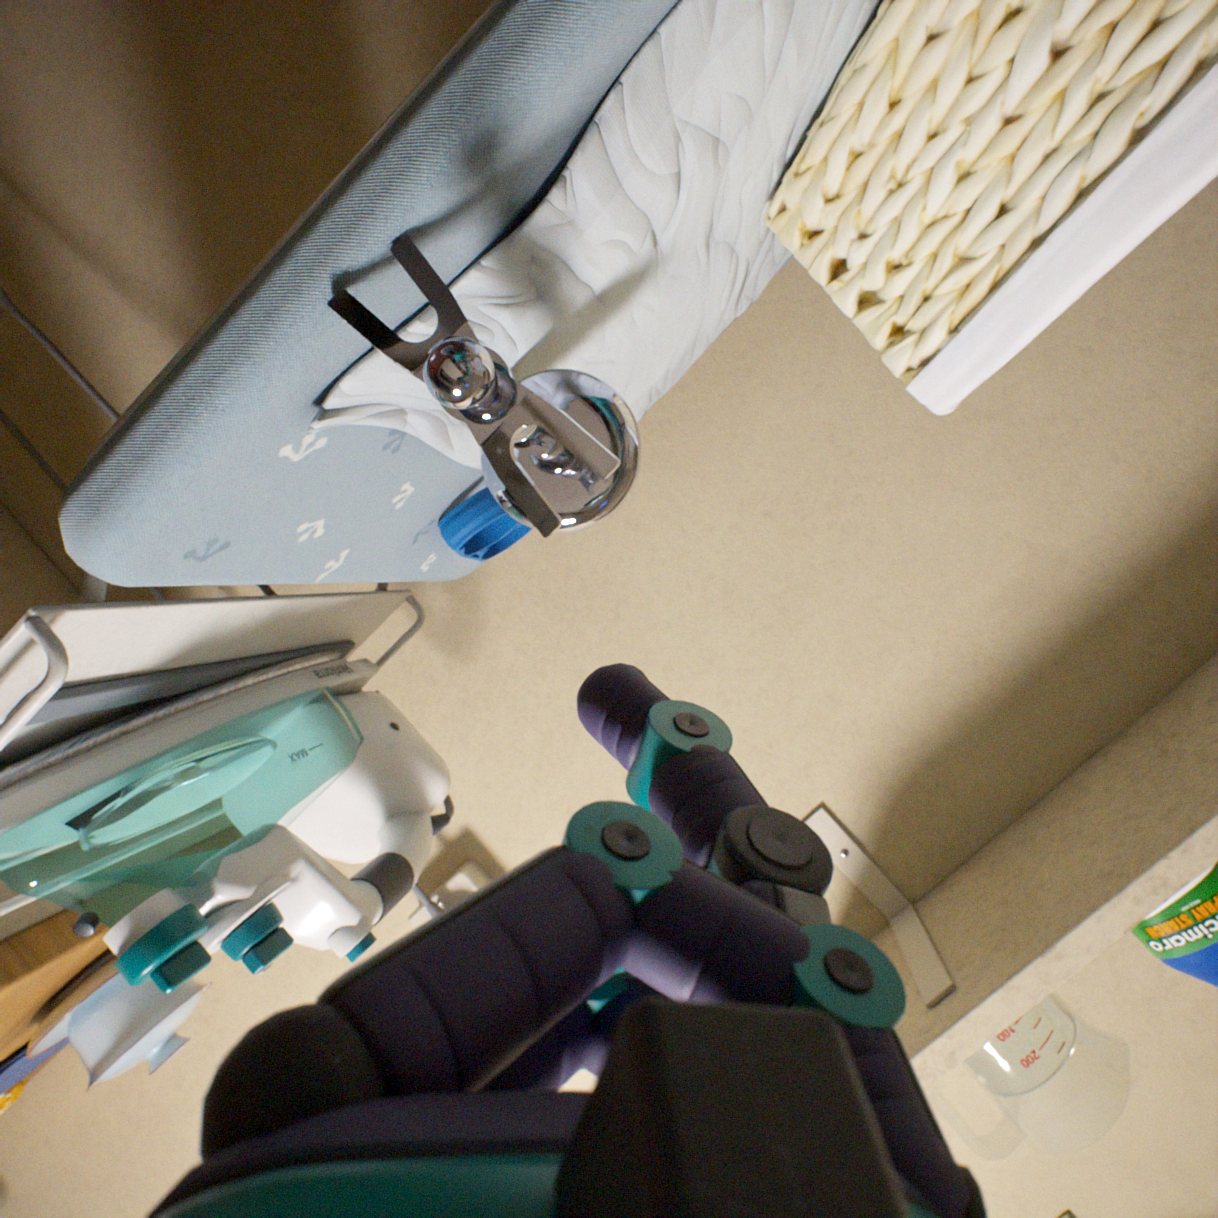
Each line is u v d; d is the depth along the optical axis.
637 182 0.307
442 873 0.742
